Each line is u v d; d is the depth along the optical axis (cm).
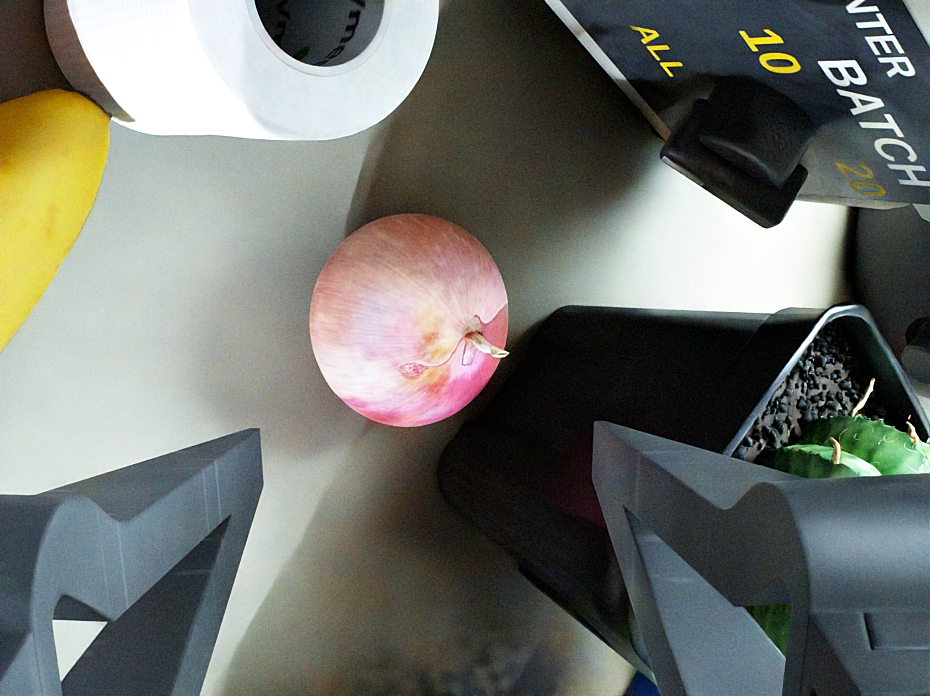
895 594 9.6
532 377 28.3
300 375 25.4
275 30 19.6
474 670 30.5
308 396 25.7
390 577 28.2
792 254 35.3
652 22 23.5
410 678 29.3
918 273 34.7
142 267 22.7
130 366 23.0
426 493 28.3
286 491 25.8
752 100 23.3
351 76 16.4
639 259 31.2
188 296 23.4
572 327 28.3
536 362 28.7
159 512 12.4
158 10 15.4
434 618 29.4
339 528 26.9
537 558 24.1
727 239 33.3
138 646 13.5
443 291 22.7
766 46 22.0
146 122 19.9
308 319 25.3
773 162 23.3
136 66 17.2
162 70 16.4
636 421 23.8
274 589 26.2
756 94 23.3
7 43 20.4
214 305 23.8
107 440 23.0
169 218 22.9
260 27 15.4
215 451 15.1
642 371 25.0
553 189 28.8
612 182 30.0
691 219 32.2
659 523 13.8
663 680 13.9
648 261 31.5
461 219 27.3
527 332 29.3
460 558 29.5
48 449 22.3
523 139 27.9
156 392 23.4
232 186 23.5
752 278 34.3
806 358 23.3
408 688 29.3
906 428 25.7
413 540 28.4
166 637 13.6
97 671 13.3
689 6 22.2
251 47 15.4
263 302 24.5
